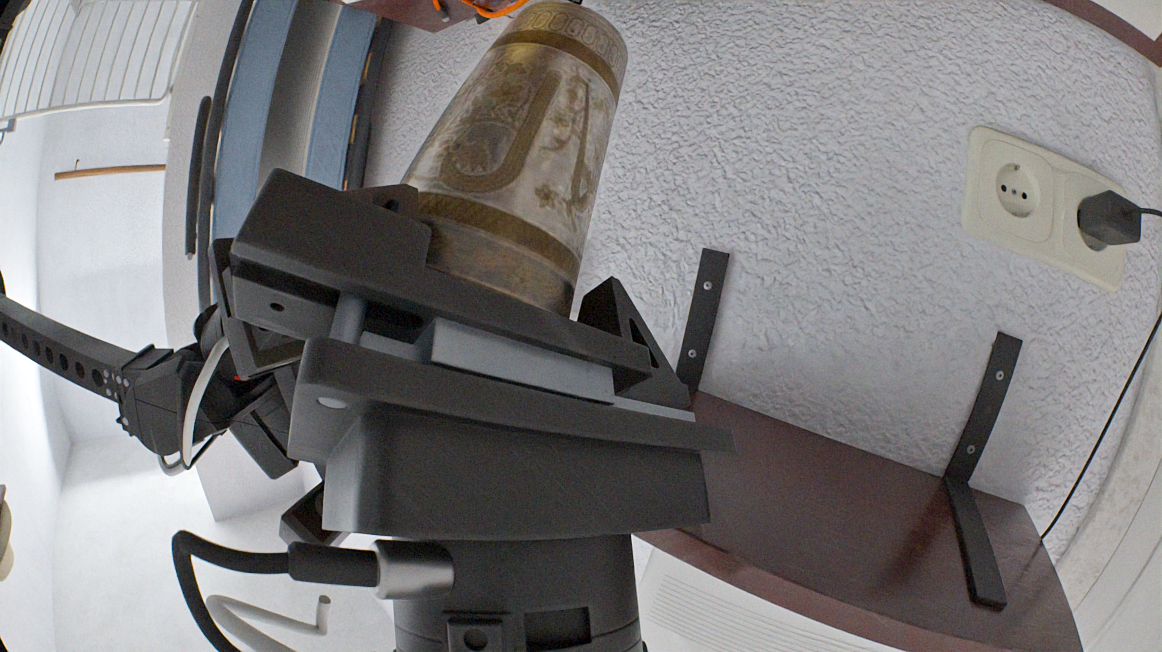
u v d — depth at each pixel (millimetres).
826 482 219
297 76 608
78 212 765
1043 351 175
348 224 56
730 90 298
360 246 57
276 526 1241
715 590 220
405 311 68
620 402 94
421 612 58
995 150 175
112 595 451
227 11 681
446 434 58
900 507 192
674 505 85
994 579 113
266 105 437
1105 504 117
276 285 53
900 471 237
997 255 194
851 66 236
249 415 197
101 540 592
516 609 58
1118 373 124
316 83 507
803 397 297
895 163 233
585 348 82
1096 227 115
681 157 334
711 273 328
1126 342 118
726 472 222
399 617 62
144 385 148
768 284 305
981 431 207
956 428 223
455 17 452
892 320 250
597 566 68
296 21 701
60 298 746
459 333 66
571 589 63
